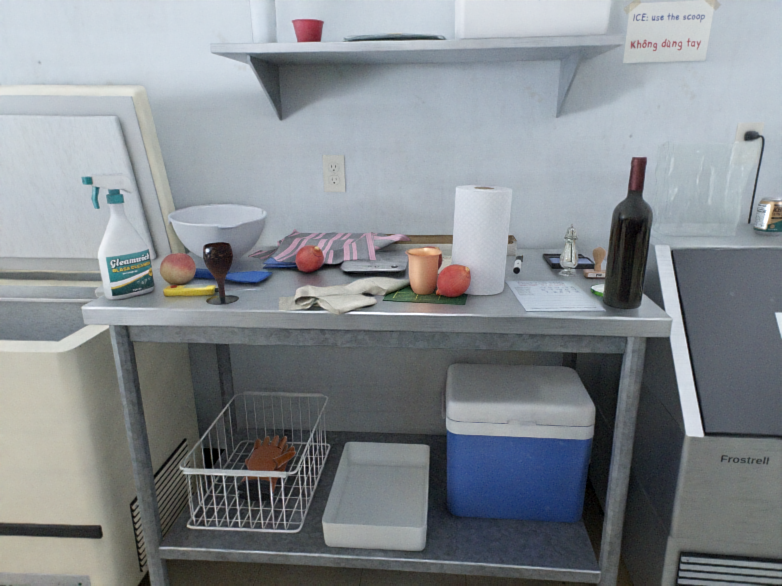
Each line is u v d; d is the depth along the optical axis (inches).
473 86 64.26
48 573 55.59
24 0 65.69
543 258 61.43
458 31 55.02
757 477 46.09
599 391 70.05
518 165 66.45
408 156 67.19
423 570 52.70
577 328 43.18
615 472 48.17
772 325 48.68
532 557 52.73
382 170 67.95
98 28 65.88
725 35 60.77
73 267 69.14
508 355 73.79
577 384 57.78
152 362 62.08
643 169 42.02
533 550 53.57
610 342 45.02
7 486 52.83
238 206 64.25
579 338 45.14
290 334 47.17
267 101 66.67
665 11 60.49
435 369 75.28
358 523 57.00
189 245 57.42
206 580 63.50
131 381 49.55
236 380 78.32
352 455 66.85
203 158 69.35
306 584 62.71
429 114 65.57
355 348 75.34
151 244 66.35
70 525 53.46
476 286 48.07
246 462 65.93
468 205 46.52
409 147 66.87
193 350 77.46
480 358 74.26
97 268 68.94
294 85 65.87
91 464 52.11
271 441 68.14
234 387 78.68
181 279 51.39
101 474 53.40
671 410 48.47
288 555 53.49
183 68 66.38
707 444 45.59
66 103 59.19
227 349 70.93
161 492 64.23
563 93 60.74
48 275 75.85
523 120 64.91
